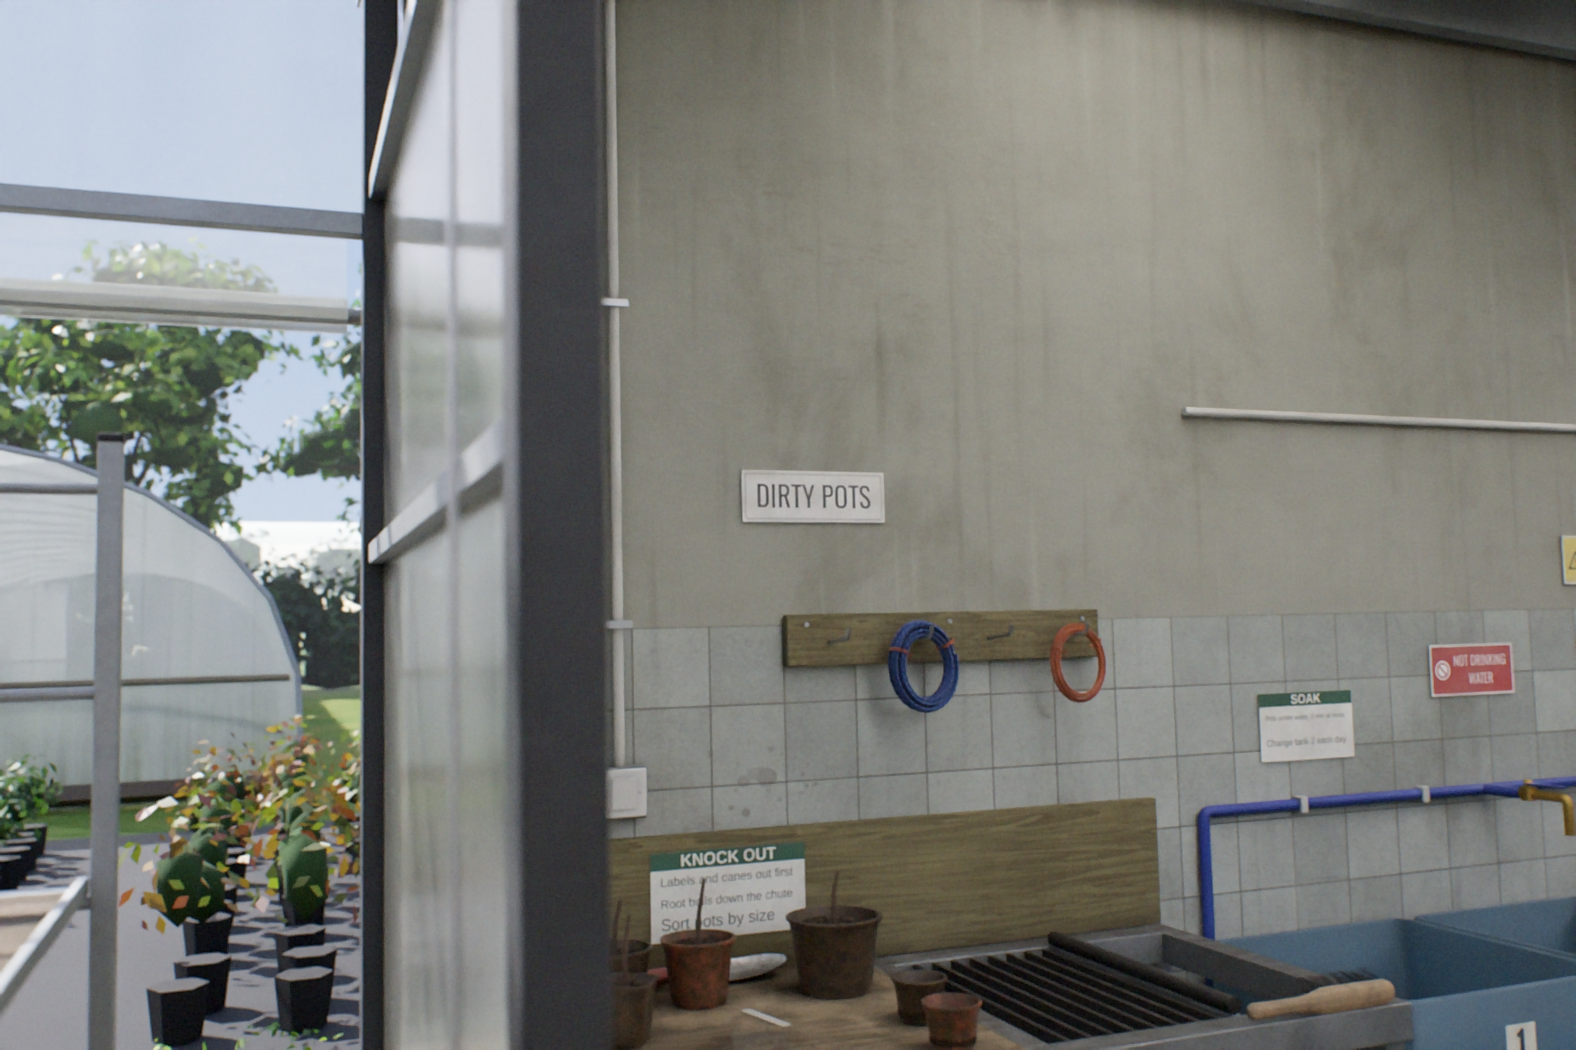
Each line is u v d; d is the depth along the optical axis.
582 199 0.927
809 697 2.645
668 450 2.585
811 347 2.708
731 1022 2.202
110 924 1.631
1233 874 2.963
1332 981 2.220
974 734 2.767
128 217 2.270
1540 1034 2.465
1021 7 2.951
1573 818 2.994
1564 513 3.405
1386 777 3.136
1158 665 2.939
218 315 2.385
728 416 2.633
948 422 2.804
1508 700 3.288
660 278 2.607
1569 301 3.472
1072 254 2.946
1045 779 2.817
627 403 2.563
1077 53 2.994
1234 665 3.010
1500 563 3.315
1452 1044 2.391
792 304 2.701
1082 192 2.969
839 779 2.654
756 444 2.649
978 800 2.758
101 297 2.316
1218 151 3.111
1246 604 3.035
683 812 2.537
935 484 2.782
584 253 0.924
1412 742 3.171
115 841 1.640
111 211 2.253
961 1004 2.077
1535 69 3.497
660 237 2.614
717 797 2.563
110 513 1.667
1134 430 2.966
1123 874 2.829
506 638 0.931
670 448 2.586
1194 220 3.070
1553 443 3.411
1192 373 3.034
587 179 0.929
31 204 2.212
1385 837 3.120
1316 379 3.158
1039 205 2.926
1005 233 2.890
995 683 2.793
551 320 0.912
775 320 2.685
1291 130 3.192
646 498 2.561
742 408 2.645
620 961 2.211
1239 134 3.136
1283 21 3.211
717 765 2.568
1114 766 2.878
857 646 2.665
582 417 0.914
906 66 2.837
